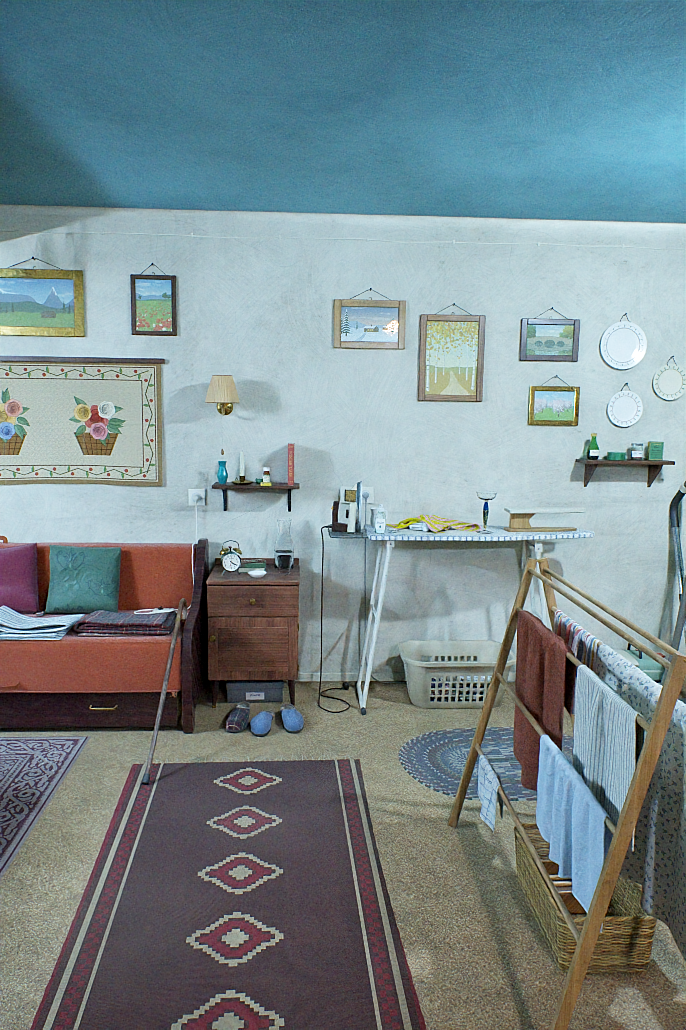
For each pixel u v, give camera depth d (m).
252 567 3.790
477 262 3.865
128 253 3.775
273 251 3.808
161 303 3.807
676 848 1.802
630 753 1.693
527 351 3.930
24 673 3.328
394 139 2.719
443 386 3.932
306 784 2.970
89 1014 1.835
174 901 2.257
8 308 3.774
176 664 3.360
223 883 2.346
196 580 3.739
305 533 4.007
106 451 3.890
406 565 4.058
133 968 1.986
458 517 4.037
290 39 1.994
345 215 3.780
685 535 4.113
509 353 3.934
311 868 2.429
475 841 2.603
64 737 3.357
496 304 3.898
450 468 4.000
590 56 2.066
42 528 3.935
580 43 1.994
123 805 2.795
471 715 3.679
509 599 4.111
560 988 1.945
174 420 3.895
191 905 2.240
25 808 2.762
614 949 1.984
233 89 2.312
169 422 3.895
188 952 2.047
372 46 2.026
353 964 2.012
